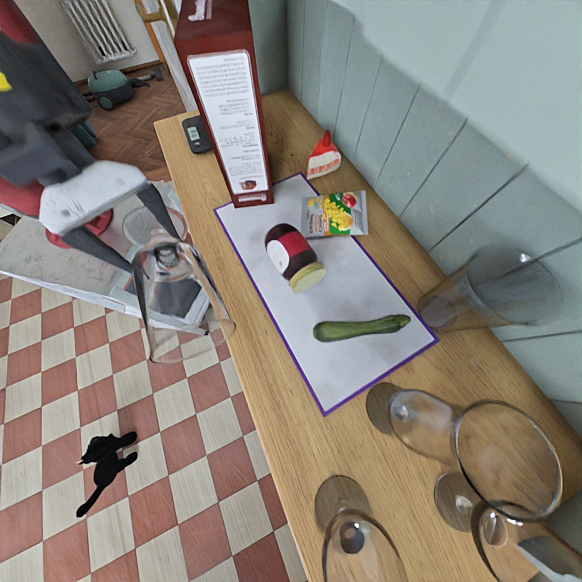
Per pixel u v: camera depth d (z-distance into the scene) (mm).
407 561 280
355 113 478
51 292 1411
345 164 562
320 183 539
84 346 1269
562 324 289
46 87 172
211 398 1146
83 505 853
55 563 916
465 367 368
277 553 913
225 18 270
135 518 967
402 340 384
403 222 479
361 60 408
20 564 917
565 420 335
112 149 1952
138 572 901
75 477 1029
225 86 295
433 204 393
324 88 540
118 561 914
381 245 465
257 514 962
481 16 53
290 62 632
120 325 1313
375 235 475
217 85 293
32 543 942
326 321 370
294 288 375
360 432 336
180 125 645
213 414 1117
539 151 54
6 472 1043
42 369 1225
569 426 332
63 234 223
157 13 549
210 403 1137
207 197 531
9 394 1179
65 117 185
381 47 79
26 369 1227
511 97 54
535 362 341
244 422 1100
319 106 589
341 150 579
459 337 387
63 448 1076
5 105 151
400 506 301
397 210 481
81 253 629
